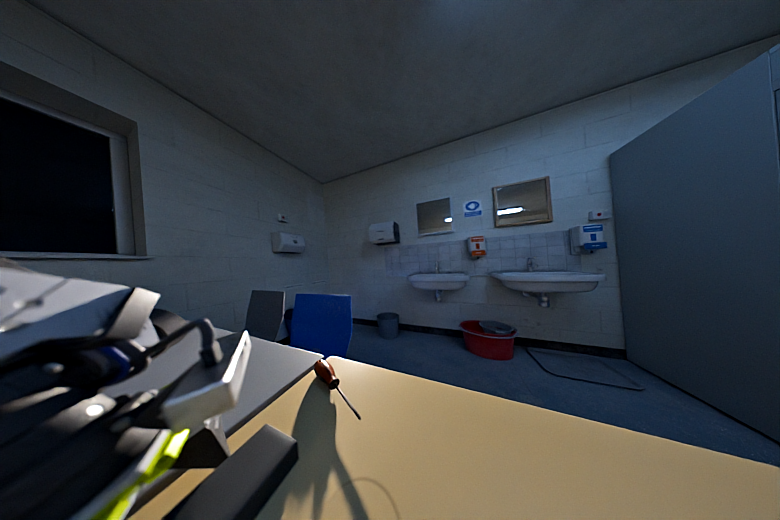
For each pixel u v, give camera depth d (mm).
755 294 596
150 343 123
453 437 168
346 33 756
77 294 91
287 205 1625
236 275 1190
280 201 1558
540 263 1235
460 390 229
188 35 740
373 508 122
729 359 664
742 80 587
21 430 73
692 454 145
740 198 610
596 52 868
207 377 96
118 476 86
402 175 1673
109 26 703
